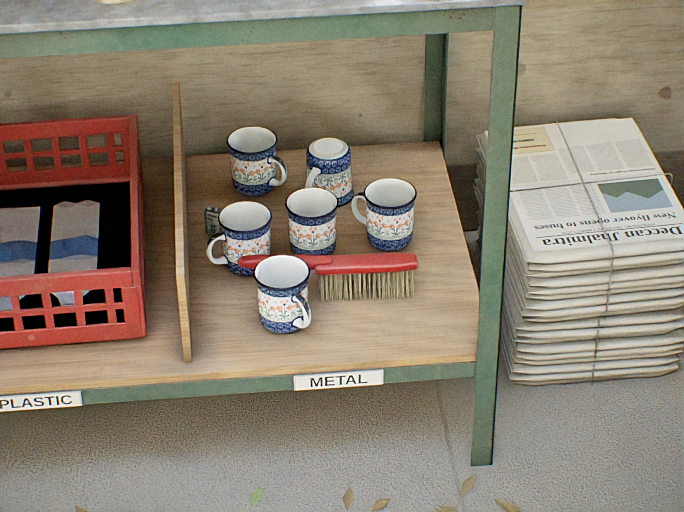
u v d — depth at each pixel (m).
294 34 2.052
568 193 2.664
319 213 2.616
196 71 2.791
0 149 2.711
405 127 2.902
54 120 2.692
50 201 2.725
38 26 2.004
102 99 2.807
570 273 2.558
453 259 2.602
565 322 2.624
